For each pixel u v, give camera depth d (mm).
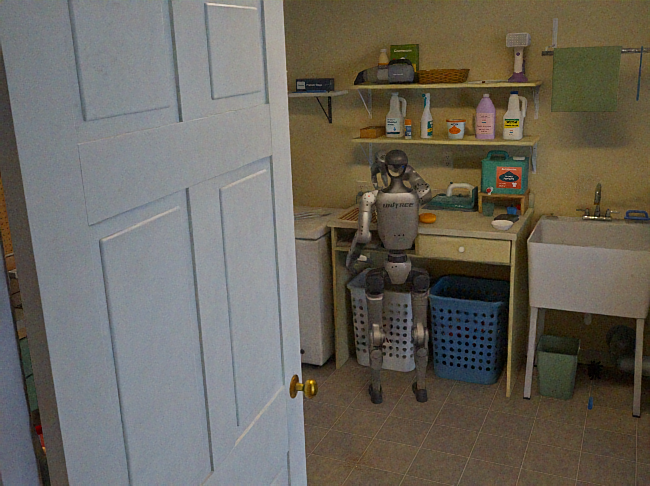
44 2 907
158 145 1178
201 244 1337
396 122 3933
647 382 3756
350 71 4143
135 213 1138
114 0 1049
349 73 4149
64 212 964
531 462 3084
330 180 4383
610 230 3654
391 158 3302
